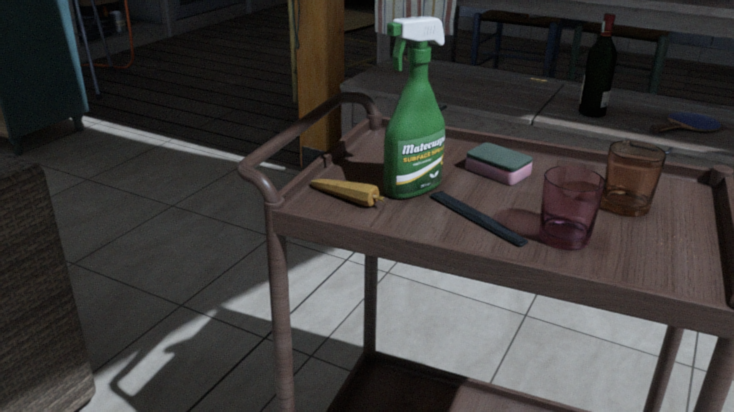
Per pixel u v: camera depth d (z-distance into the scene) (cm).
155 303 193.2
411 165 98.5
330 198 101.2
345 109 239.5
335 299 196.5
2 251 123.7
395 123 96.3
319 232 91.7
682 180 109.2
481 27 493.4
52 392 142.5
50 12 277.8
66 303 140.2
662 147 191.4
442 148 102.1
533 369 171.3
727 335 75.7
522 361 173.9
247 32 482.0
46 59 281.3
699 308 75.6
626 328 186.9
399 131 96.0
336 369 169.9
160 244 222.0
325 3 239.1
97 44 412.2
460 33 491.5
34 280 131.6
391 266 212.7
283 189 98.8
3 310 126.9
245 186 261.4
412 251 87.2
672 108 218.1
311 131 265.7
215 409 157.0
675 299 76.2
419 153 98.4
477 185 106.1
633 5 228.6
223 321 186.4
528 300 197.8
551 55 331.4
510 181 105.8
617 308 79.5
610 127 201.7
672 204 101.5
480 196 102.7
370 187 97.8
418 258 87.3
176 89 365.1
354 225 89.7
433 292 200.5
